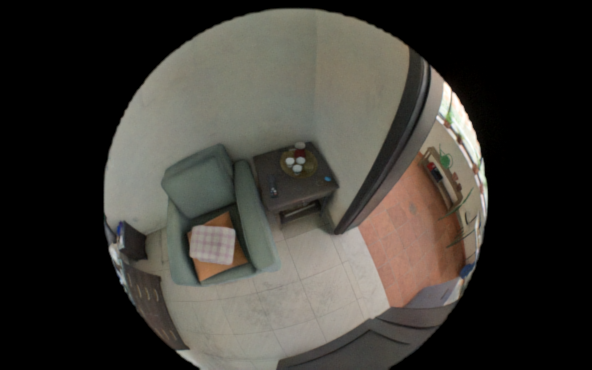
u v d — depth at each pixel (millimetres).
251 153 1196
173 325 789
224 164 933
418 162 1852
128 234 934
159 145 713
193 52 304
